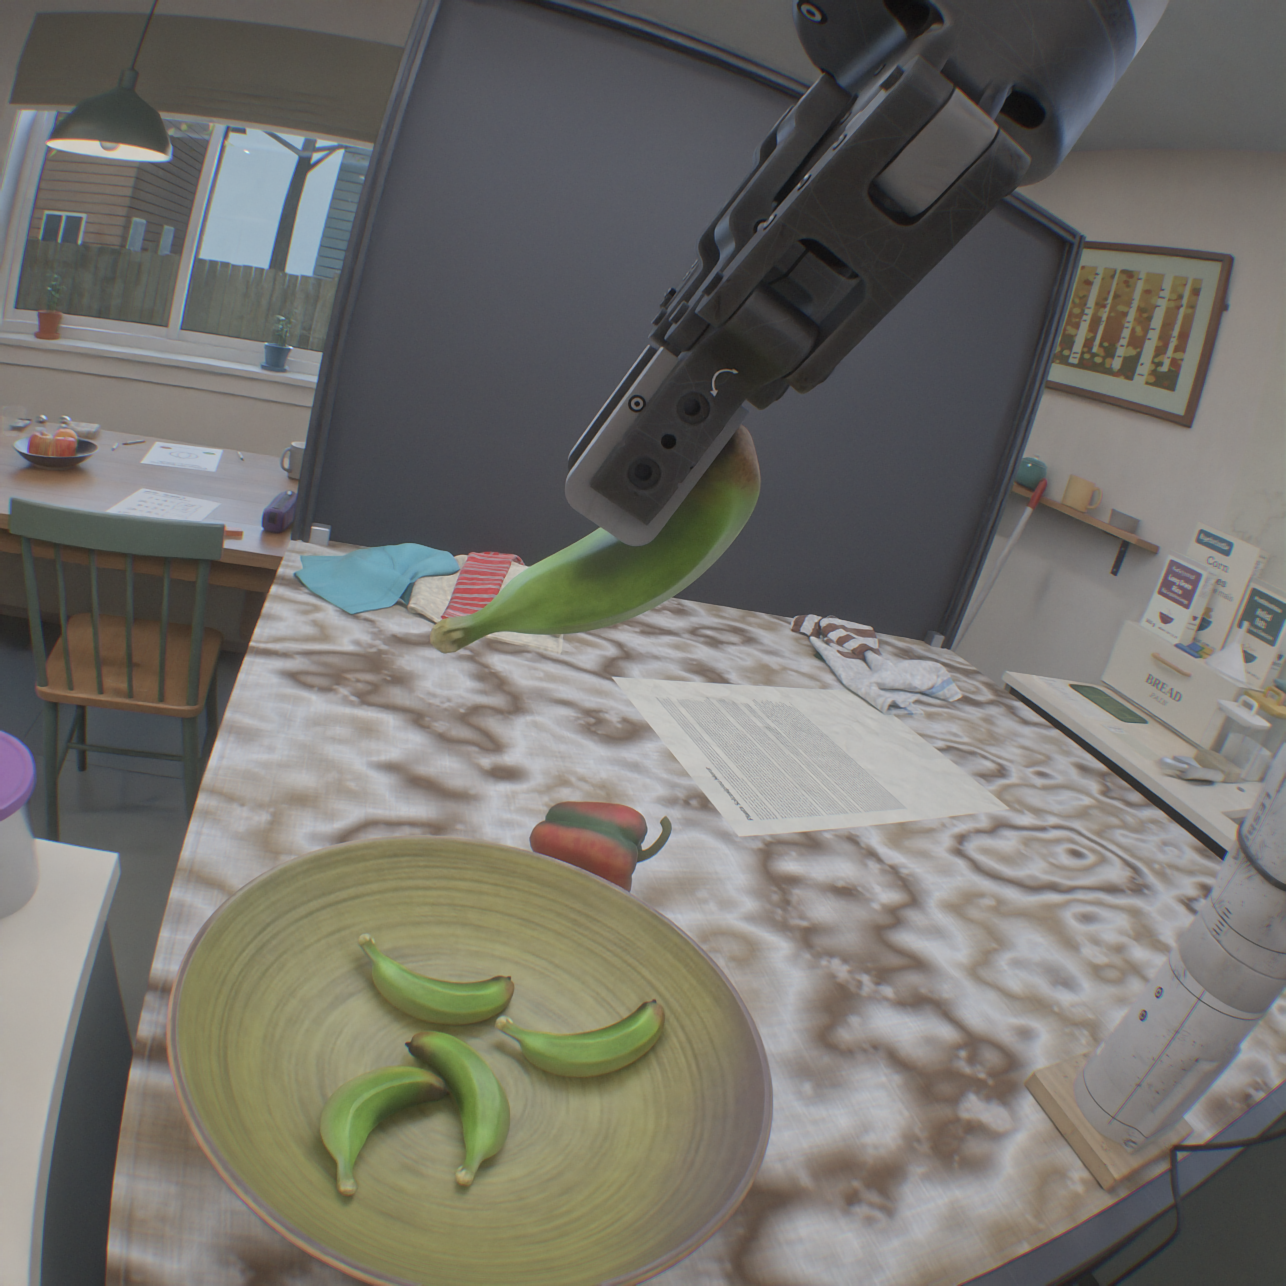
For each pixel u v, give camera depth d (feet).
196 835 1.704
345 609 3.201
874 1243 1.099
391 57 7.194
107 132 4.225
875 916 2.155
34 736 5.802
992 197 0.335
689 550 0.620
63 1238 0.837
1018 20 0.366
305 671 2.630
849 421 4.489
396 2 7.075
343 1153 0.964
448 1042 1.272
